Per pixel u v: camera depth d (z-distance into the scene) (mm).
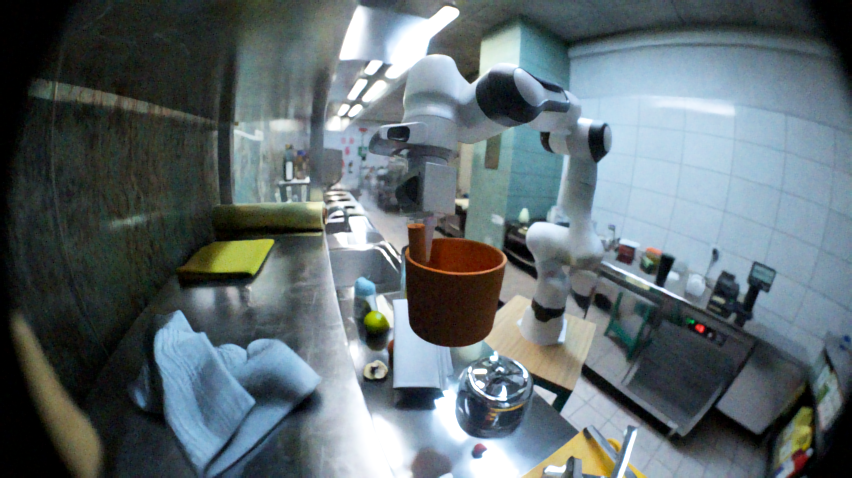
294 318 257
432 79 333
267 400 138
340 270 1309
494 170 2191
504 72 301
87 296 90
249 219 494
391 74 2397
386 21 1436
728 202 985
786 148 521
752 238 834
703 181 1141
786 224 593
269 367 142
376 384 517
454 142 354
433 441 390
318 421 144
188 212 374
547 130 529
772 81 474
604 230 1960
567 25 1596
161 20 56
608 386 1389
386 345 653
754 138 729
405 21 1492
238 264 333
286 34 135
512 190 2087
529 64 1781
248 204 506
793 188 521
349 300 845
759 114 647
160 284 254
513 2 1441
